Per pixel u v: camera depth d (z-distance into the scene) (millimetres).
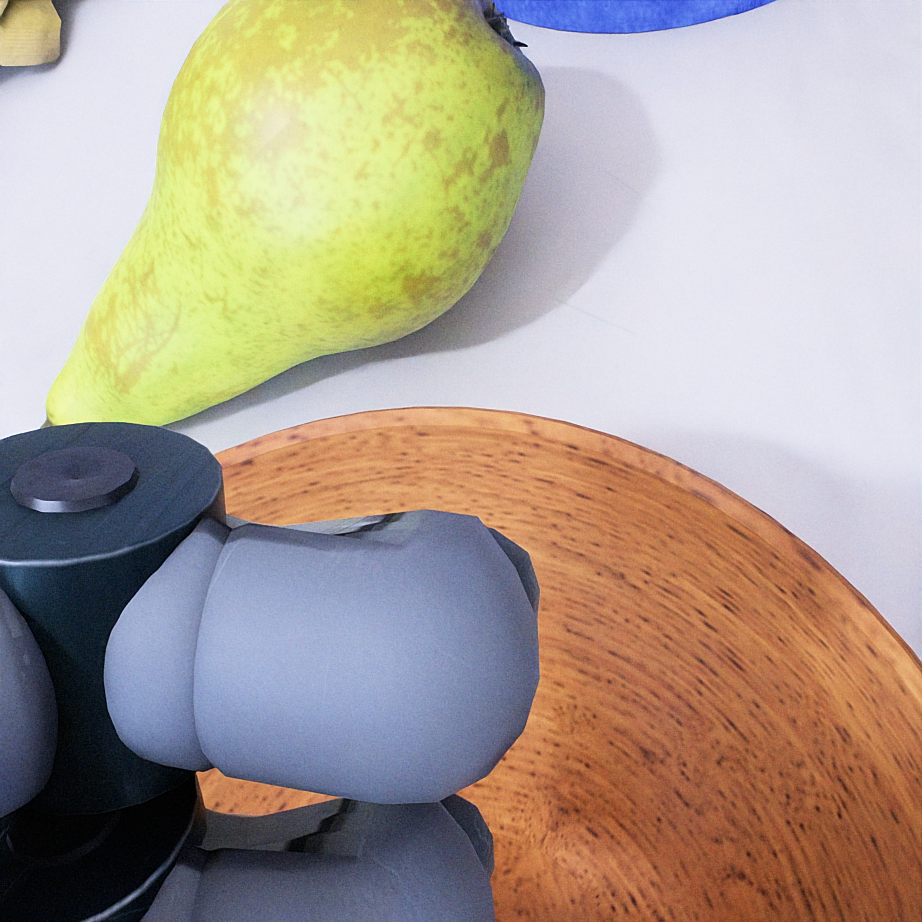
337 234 141
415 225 142
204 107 140
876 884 103
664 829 126
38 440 55
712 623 114
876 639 92
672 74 197
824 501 154
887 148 179
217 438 183
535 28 210
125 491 50
